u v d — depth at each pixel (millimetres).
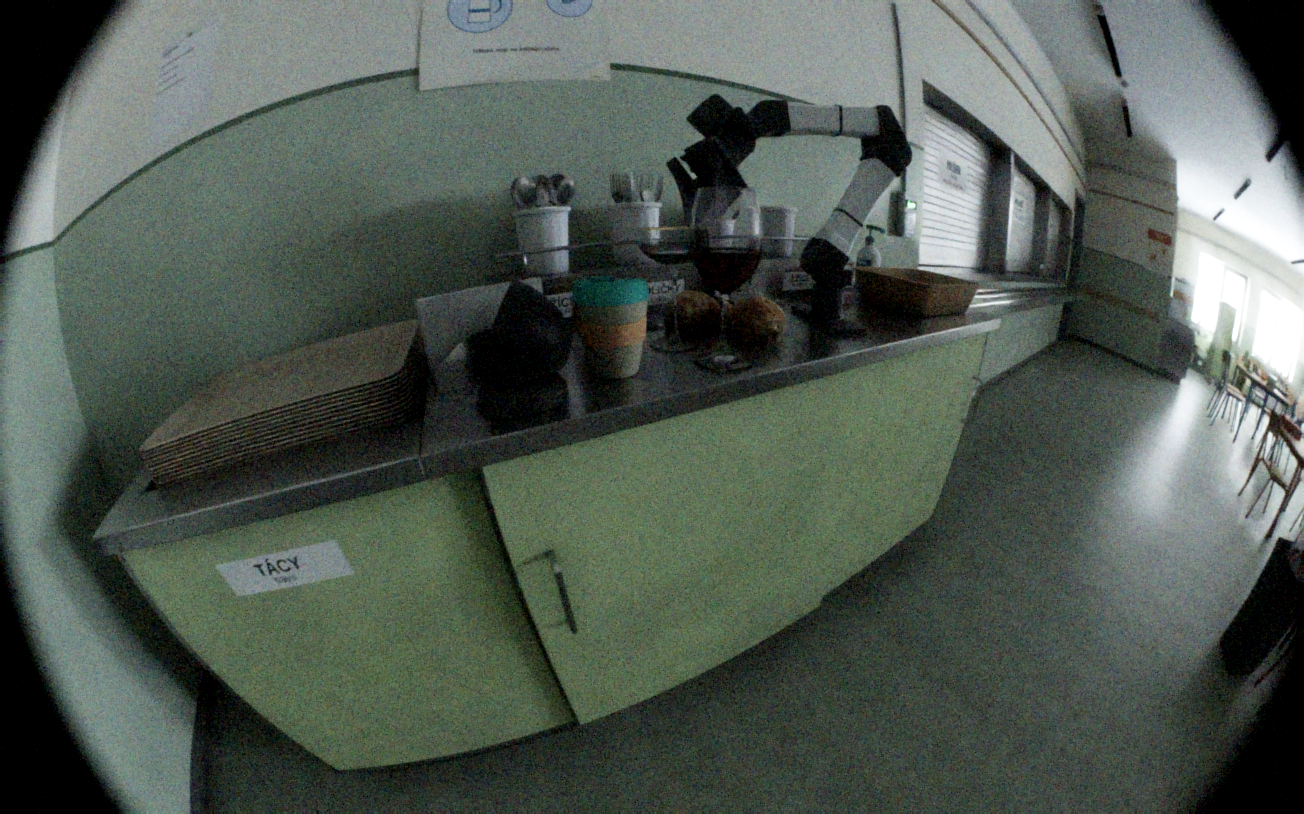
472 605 476
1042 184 2305
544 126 737
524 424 404
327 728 421
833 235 664
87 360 276
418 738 526
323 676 393
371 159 597
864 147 647
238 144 413
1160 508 1050
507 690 573
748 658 961
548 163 776
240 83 346
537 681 596
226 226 470
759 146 982
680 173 599
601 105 768
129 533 171
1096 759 350
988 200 1991
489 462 388
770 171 1028
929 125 1488
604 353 482
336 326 688
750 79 885
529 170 764
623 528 520
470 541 442
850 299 910
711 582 663
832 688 845
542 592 499
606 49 707
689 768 690
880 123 564
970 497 1465
